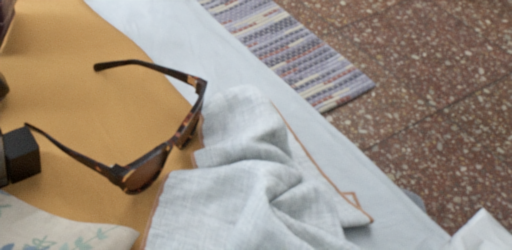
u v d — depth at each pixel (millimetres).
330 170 595
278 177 520
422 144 1279
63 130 613
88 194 561
